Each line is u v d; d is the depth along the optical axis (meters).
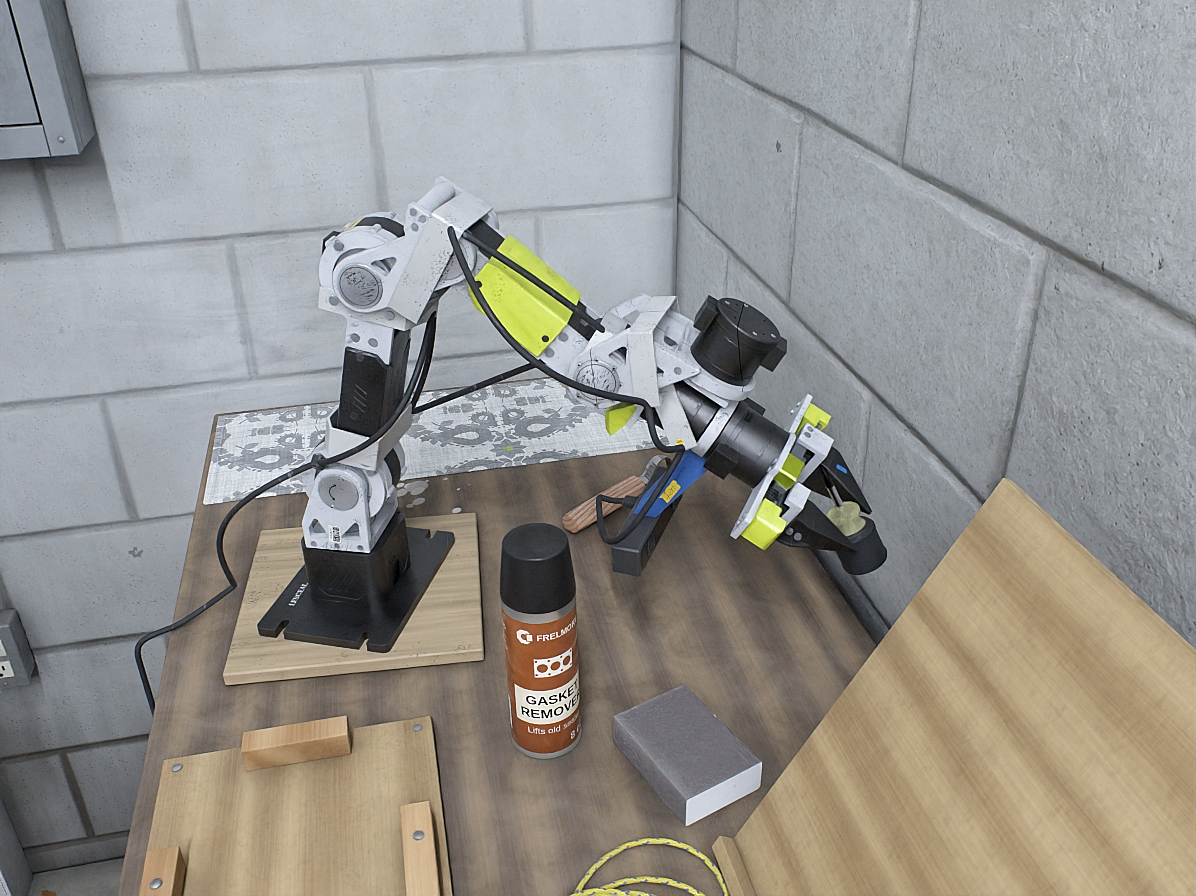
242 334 1.437
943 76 0.770
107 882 1.793
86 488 1.493
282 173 1.346
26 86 1.146
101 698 1.667
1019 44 0.678
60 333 1.383
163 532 1.551
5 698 1.629
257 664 0.925
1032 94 0.672
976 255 0.756
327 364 1.481
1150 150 0.577
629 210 1.468
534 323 0.818
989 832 0.567
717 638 0.965
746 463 0.843
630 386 0.822
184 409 1.468
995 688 0.596
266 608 0.993
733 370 0.816
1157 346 0.589
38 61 1.136
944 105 0.774
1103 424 0.643
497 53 1.333
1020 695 0.580
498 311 0.818
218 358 1.444
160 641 1.640
